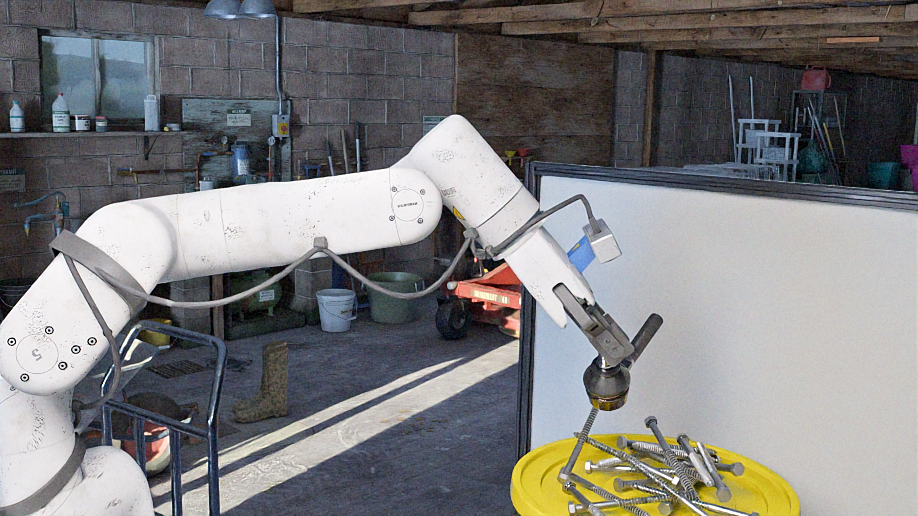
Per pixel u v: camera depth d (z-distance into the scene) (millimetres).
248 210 873
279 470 4140
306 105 7128
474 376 5642
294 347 6200
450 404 5108
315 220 845
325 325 6643
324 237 845
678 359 1370
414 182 857
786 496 1020
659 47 10339
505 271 6581
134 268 796
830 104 14299
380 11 7670
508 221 920
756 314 1274
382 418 4856
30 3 5541
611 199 1424
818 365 1219
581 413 1511
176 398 5090
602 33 9413
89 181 5962
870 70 14561
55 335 786
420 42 7896
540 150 9184
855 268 1171
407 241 865
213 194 885
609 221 1431
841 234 1179
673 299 1365
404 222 854
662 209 1362
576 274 931
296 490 3933
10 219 5633
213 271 890
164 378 5445
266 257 885
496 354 6148
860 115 15250
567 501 1013
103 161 6012
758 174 10122
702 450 1055
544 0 8428
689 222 1333
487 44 8423
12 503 855
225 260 879
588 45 9614
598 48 9651
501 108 8680
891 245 1136
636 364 1424
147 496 972
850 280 1177
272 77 6869
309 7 6887
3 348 783
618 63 10040
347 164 7397
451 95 8255
